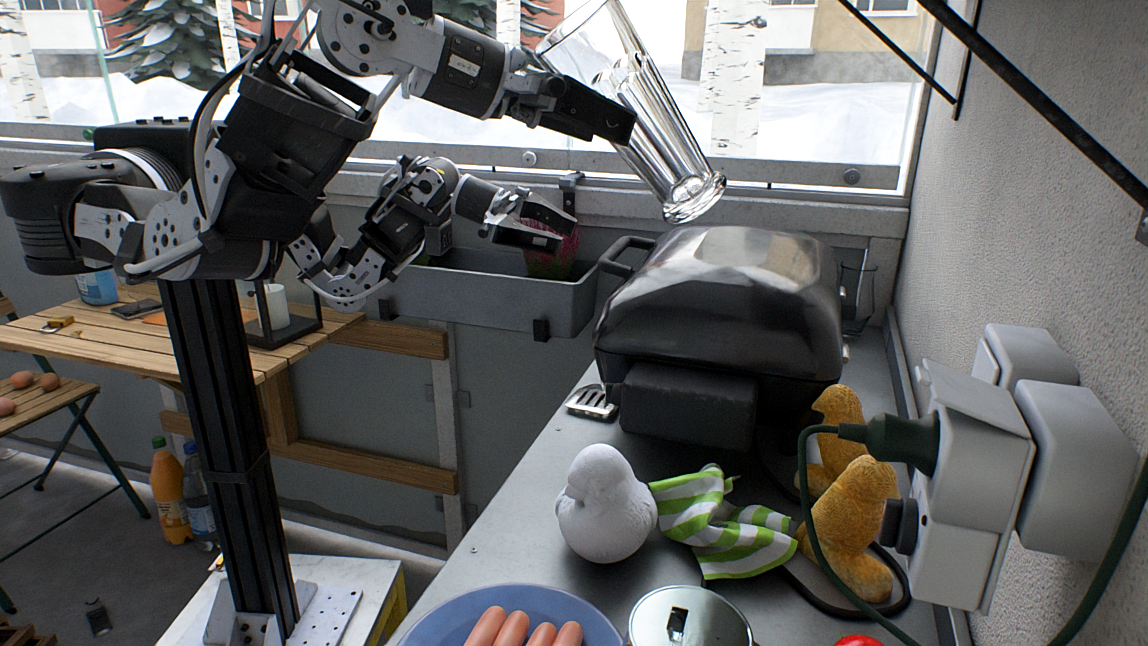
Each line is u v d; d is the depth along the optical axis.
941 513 0.373
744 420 0.727
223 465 0.911
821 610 0.605
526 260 1.301
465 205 0.907
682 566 0.656
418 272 1.324
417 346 1.559
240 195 0.480
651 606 0.366
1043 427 0.351
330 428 1.809
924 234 0.988
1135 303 0.348
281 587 1.020
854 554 0.627
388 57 0.438
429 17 0.467
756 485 0.775
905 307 1.074
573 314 1.251
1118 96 0.399
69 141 1.860
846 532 0.616
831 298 0.830
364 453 1.755
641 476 0.791
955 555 0.378
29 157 1.786
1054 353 0.430
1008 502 0.358
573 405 0.925
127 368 1.348
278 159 0.499
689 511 0.666
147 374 1.334
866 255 1.212
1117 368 0.358
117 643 1.636
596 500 0.614
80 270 0.633
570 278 1.338
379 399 1.716
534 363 1.526
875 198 1.179
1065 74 0.492
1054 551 0.355
